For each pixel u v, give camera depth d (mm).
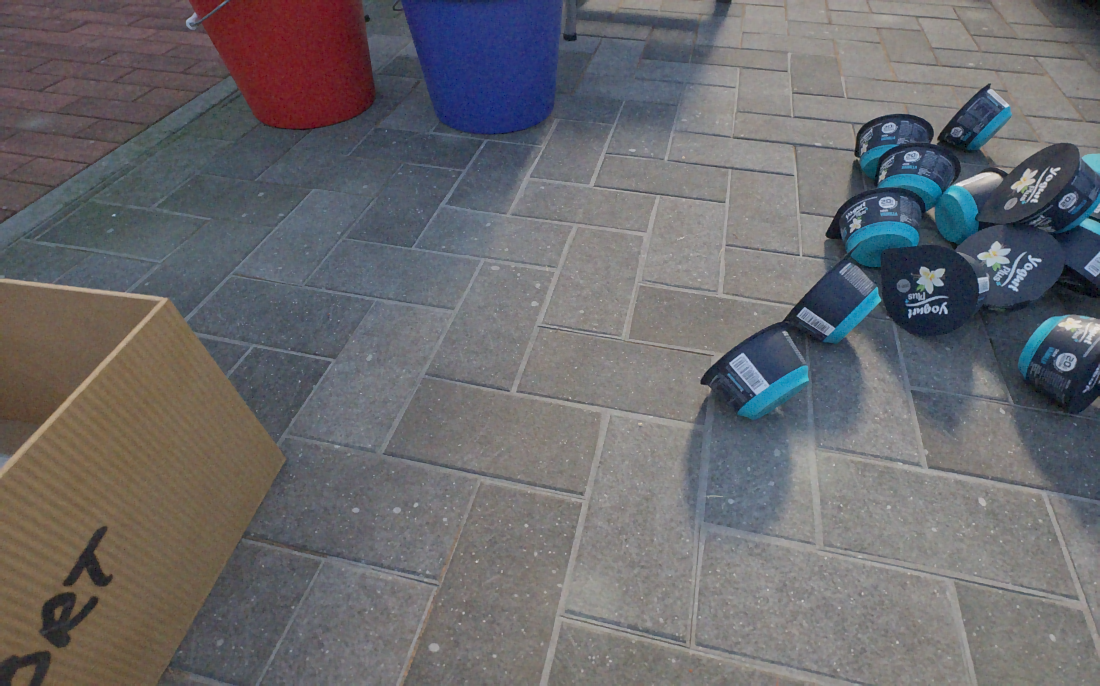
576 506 523
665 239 795
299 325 681
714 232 807
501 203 855
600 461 556
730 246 790
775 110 1066
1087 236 648
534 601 466
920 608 463
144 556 398
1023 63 1217
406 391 613
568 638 446
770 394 530
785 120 1037
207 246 783
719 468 550
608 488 536
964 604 465
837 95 1108
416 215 835
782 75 1173
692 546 499
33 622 326
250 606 462
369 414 592
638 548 497
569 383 622
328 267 753
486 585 475
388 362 641
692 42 1298
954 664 435
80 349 455
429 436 574
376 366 637
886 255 681
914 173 771
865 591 472
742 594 470
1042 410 600
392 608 462
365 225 818
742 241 794
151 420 390
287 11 861
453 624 454
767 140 988
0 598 306
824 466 551
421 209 845
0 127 1019
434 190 880
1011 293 640
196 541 447
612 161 939
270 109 984
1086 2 1489
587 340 665
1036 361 580
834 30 1347
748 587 474
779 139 989
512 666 434
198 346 425
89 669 365
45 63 1213
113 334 431
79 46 1274
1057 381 566
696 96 1104
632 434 577
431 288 726
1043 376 577
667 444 569
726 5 1469
